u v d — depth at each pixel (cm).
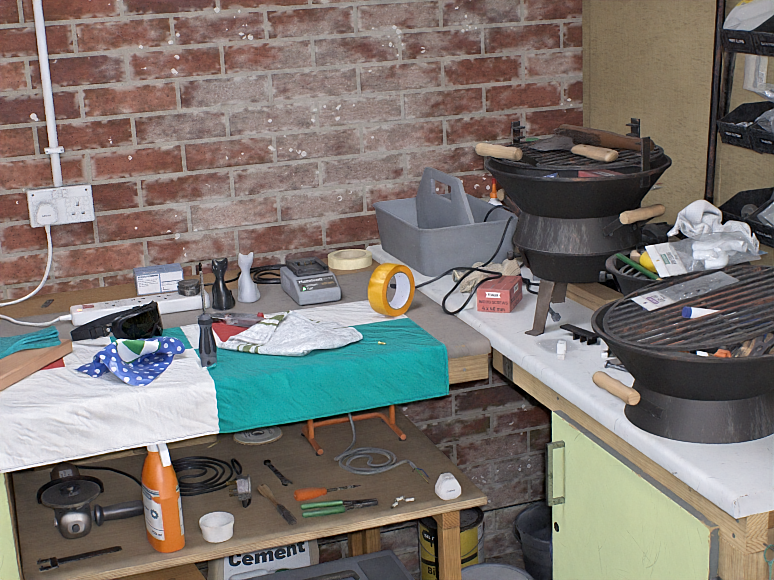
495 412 334.8
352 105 299.5
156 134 285.2
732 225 215.9
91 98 278.3
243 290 269.6
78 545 235.7
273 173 297.1
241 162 293.7
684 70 272.1
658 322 187.2
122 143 283.2
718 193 265.8
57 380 225.4
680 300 191.9
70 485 236.6
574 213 224.6
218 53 285.5
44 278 279.5
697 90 268.2
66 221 279.7
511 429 337.9
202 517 237.5
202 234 295.2
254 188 296.5
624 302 198.5
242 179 294.9
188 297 265.5
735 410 180.1
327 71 295.3
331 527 238.8
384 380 231.2
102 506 252.2
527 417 338.6
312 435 278.3
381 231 301.4
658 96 284.0
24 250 281.6
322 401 227.9
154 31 279.4
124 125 282.3
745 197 240.9
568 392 207.4
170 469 229.2
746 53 224.9
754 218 230.4
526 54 312.0
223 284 264.9
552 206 224.5
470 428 333.4
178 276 282.0
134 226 288.9
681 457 176.1
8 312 271.6
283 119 294.6
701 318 182.6
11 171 276.4
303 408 226.9
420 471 262.4
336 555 329.0
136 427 217.1
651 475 188.5
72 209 279.5
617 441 197.9
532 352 224.0
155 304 247.1
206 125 288.7
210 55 285.0
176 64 282.9
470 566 302.5
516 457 341.0
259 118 292.5
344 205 305.2
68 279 287.0
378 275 251.3
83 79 276.6
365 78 299.0
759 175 250.7
